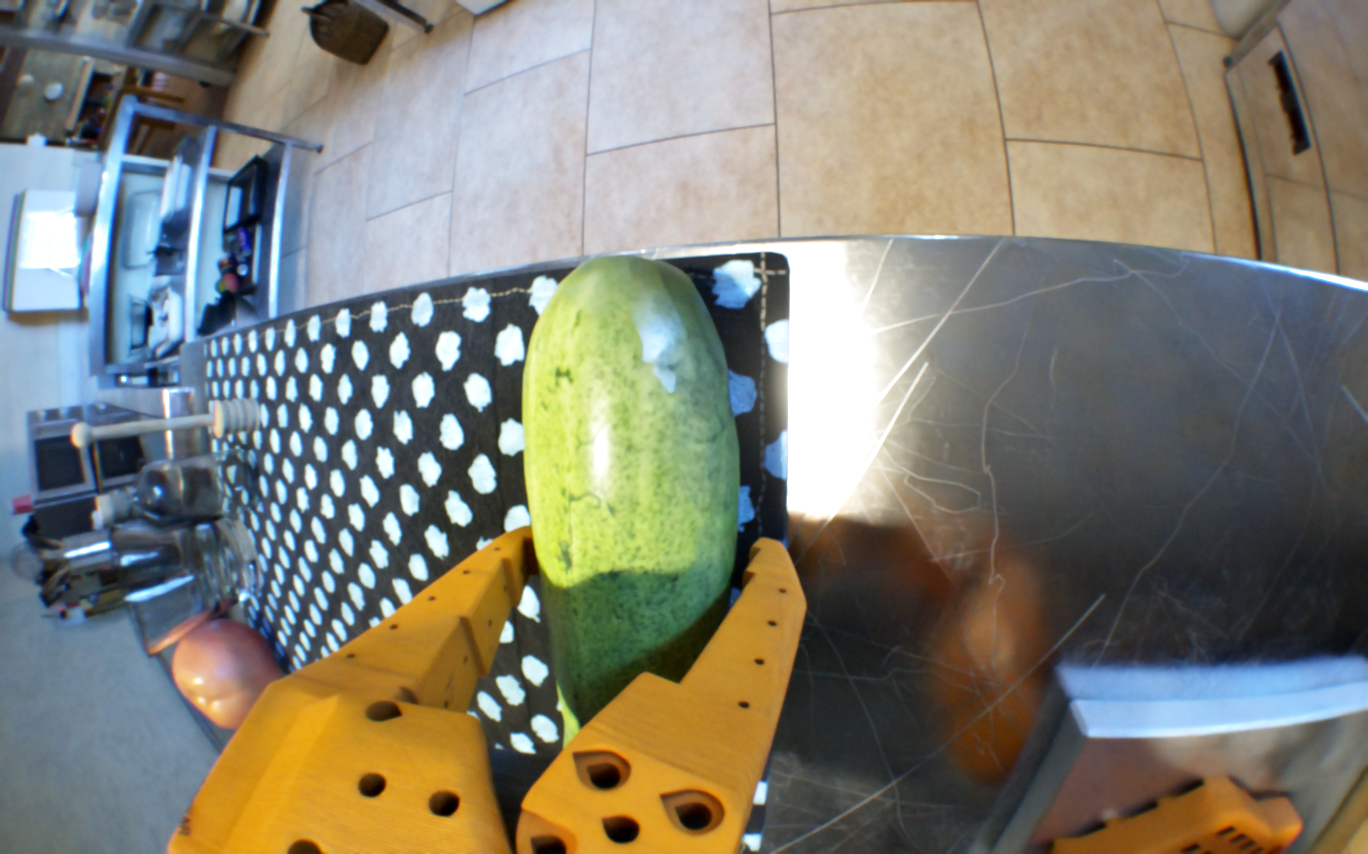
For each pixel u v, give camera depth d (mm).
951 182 854
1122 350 90
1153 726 79
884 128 885
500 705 169
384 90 1407
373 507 183
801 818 131
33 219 686
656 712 51
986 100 799
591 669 94
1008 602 105
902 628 115
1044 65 737
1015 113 782
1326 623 64
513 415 148
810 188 957
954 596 110
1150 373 88
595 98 1107
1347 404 62
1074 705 96
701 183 1038
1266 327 73
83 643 566
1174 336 84
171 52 1552
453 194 1302
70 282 901
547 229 1191
